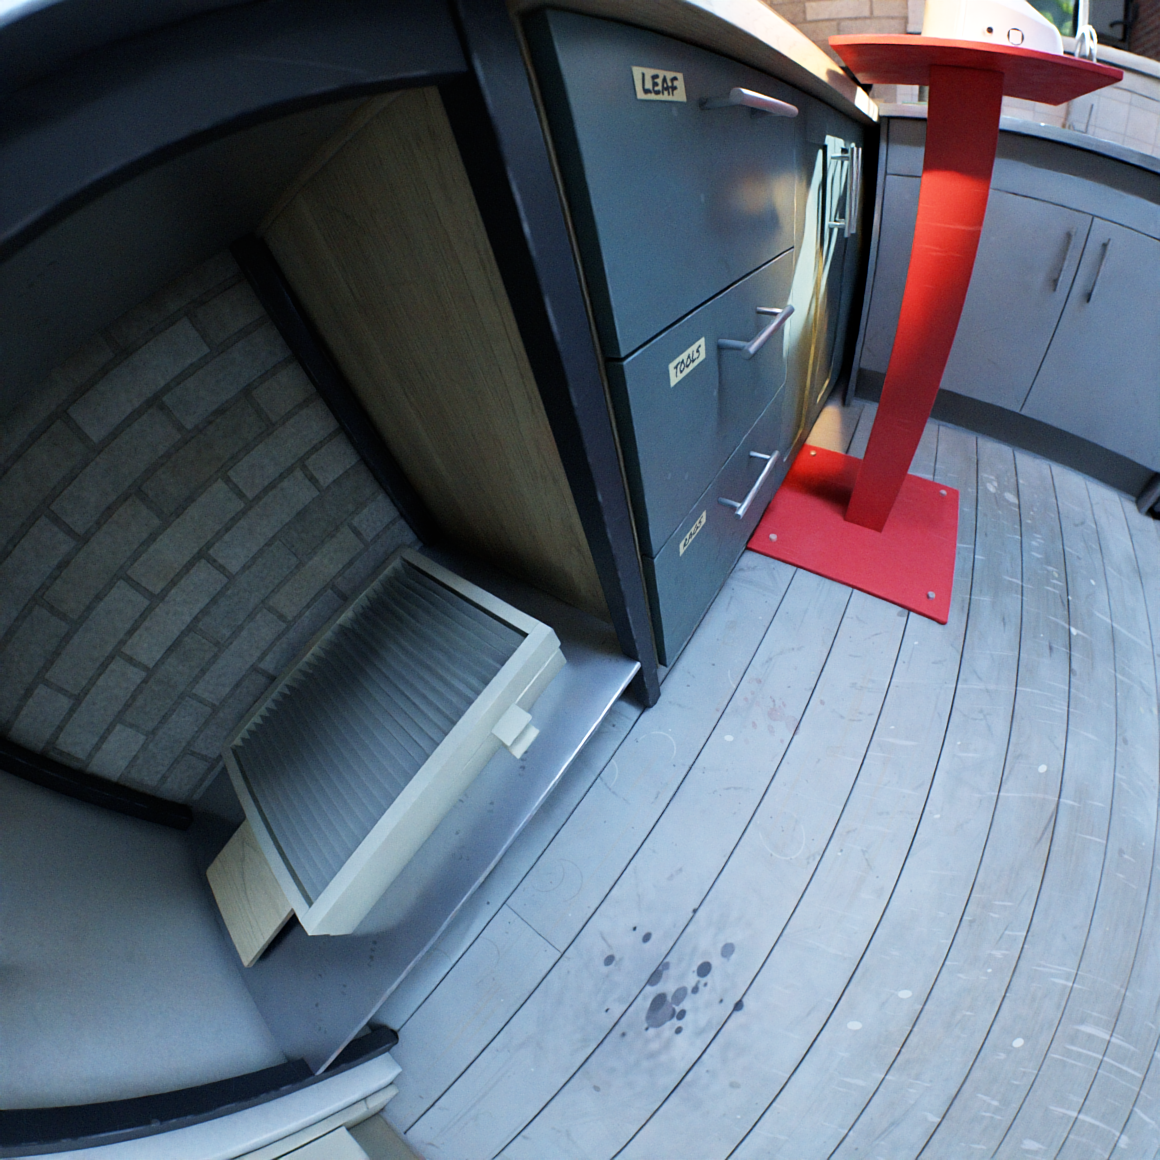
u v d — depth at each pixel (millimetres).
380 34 75
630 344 271
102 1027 158
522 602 703
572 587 660
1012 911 383
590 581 599
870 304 911
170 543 464
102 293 195
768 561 901
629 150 183
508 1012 482
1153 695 451
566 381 254
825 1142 268
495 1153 330
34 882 212
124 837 412
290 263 393
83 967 195
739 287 369
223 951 404
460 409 449
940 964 382
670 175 219
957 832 488
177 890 428
